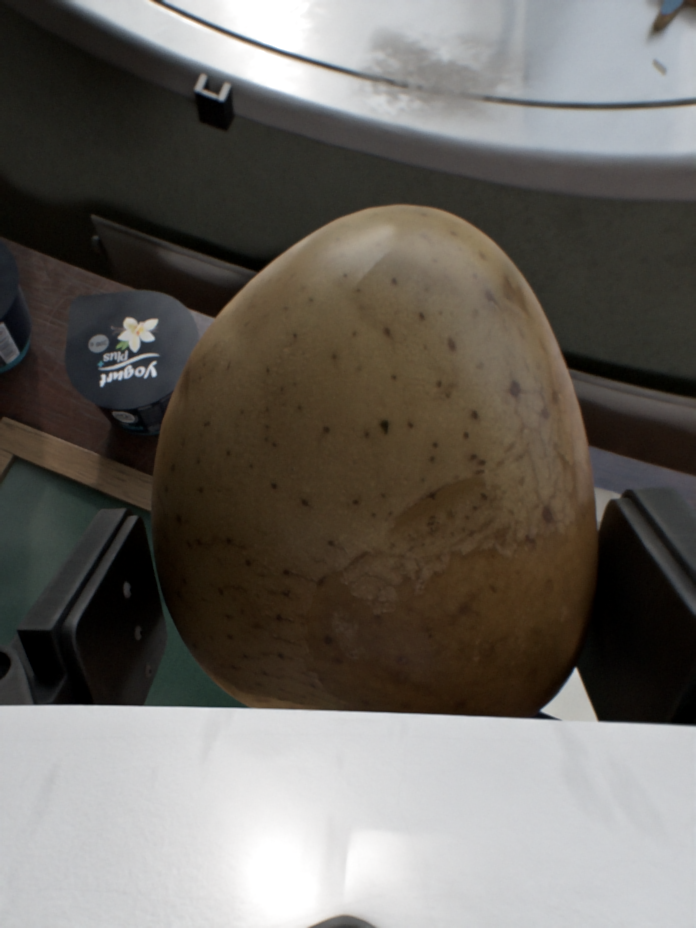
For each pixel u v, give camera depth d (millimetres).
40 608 91
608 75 496
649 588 87
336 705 103
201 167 671
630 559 93
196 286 716
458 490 85
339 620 92
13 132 776
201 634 110
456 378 82
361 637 91
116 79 651
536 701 97
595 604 106
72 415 564
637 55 495
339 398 83
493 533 86
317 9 555
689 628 77
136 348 496
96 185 767
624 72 494
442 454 84
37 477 546
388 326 81
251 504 91
